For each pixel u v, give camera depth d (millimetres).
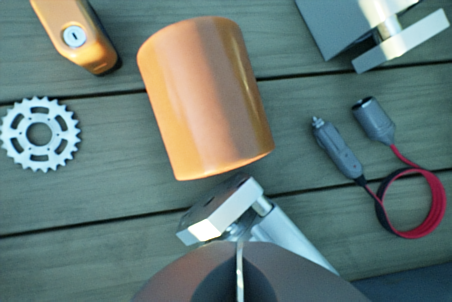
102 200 207
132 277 213
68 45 152
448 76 241
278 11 219
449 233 247
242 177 161
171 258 216
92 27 152
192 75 129
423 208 243
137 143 209
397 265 242
